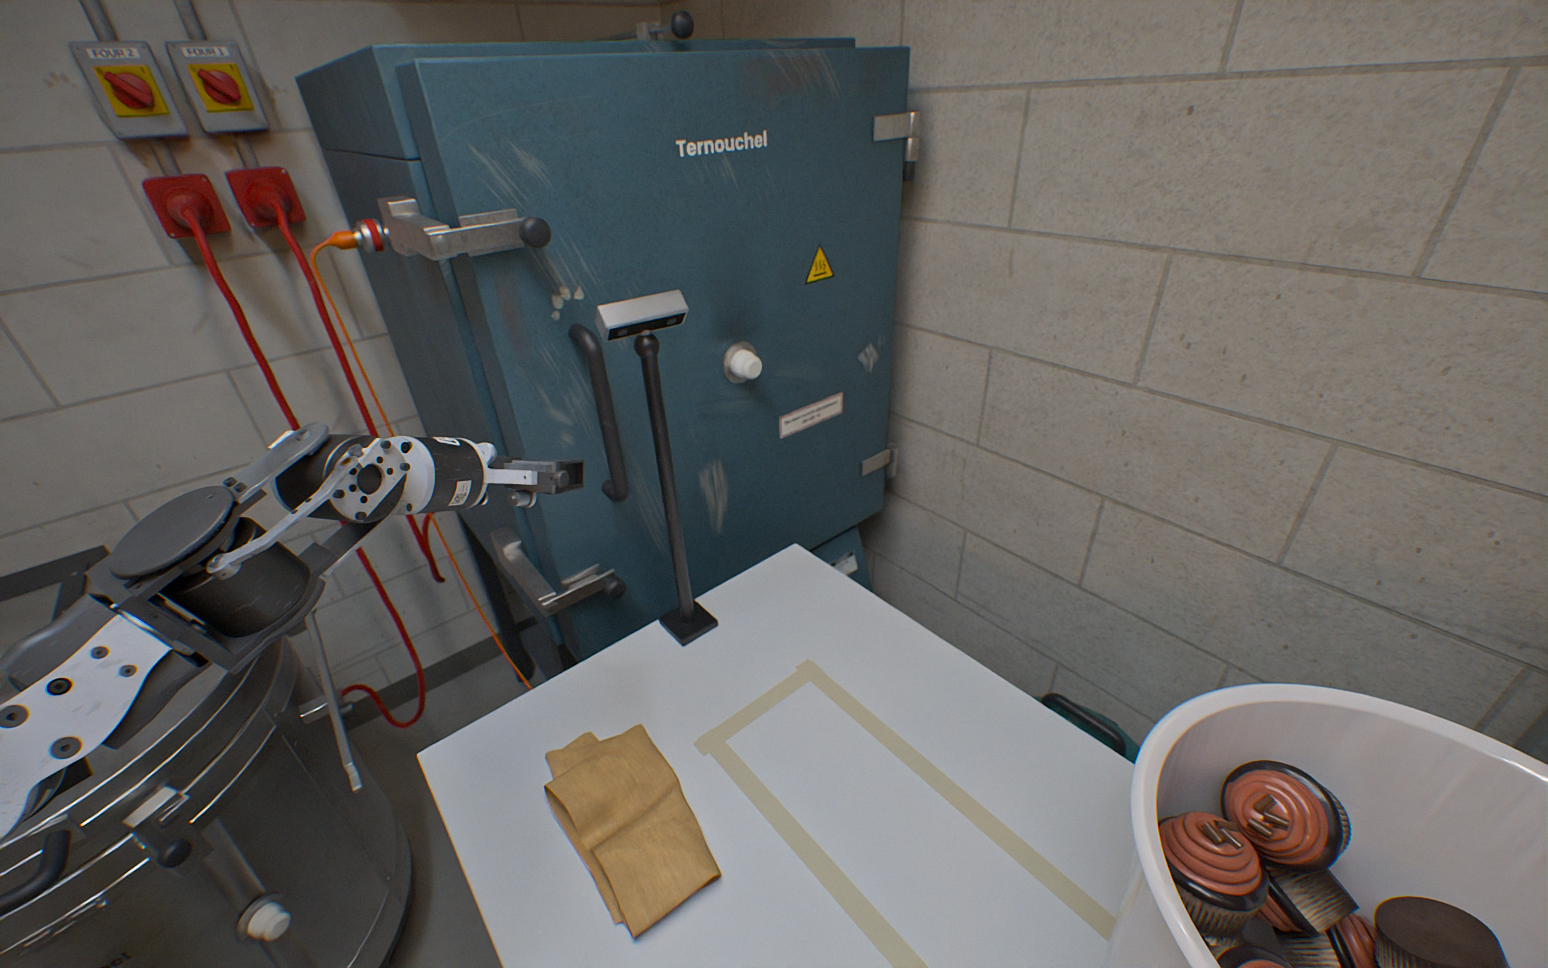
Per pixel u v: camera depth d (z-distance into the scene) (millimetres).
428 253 670
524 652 1810
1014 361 1122
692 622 869
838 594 918
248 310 1262
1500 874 392
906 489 1457
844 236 1026
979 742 702
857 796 657
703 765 697
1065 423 1089
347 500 392
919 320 1252
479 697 1813
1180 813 465
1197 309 873
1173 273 880
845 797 656
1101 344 992
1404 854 432
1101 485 1078
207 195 1102
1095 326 989
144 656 320
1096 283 965
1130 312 942
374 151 834
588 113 718
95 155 1062
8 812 286
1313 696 422
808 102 889
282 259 1264
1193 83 788
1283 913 428
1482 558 740
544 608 916
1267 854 413
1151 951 363
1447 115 640
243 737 872
